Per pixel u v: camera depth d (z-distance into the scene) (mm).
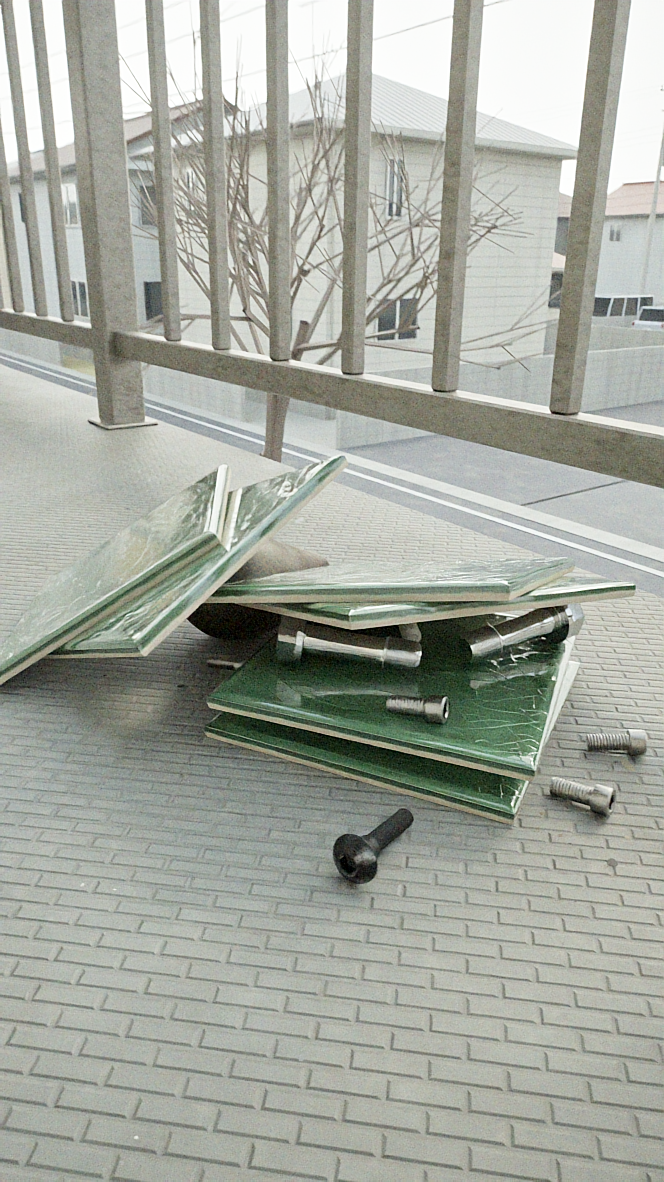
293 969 263
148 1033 241
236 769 365
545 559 441
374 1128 216
